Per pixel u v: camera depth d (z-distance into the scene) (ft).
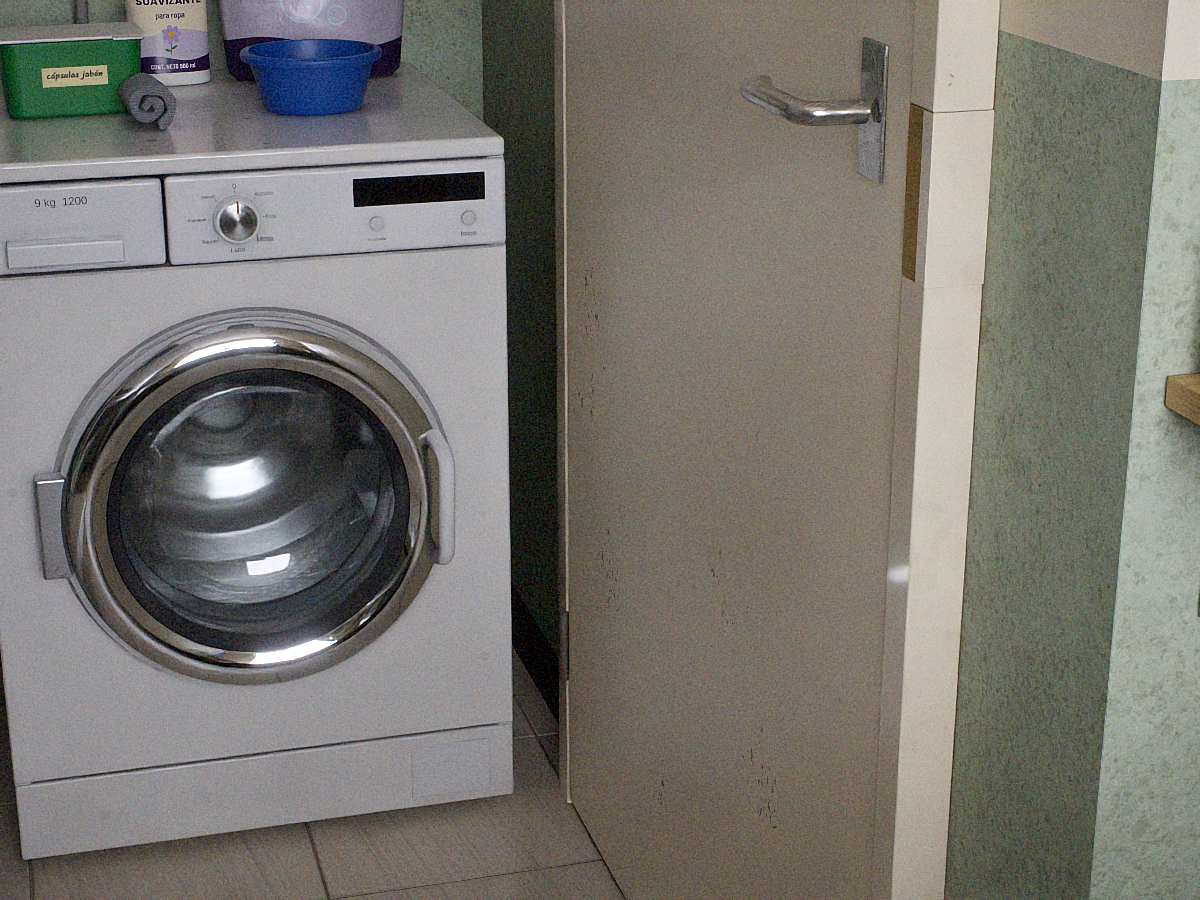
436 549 8.038
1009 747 4.925
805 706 5.830
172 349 7.564
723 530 6.393
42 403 7.620
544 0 8.468
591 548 7.964
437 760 8.530
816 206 5.409
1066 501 4.539
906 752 5.191
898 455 5.023
